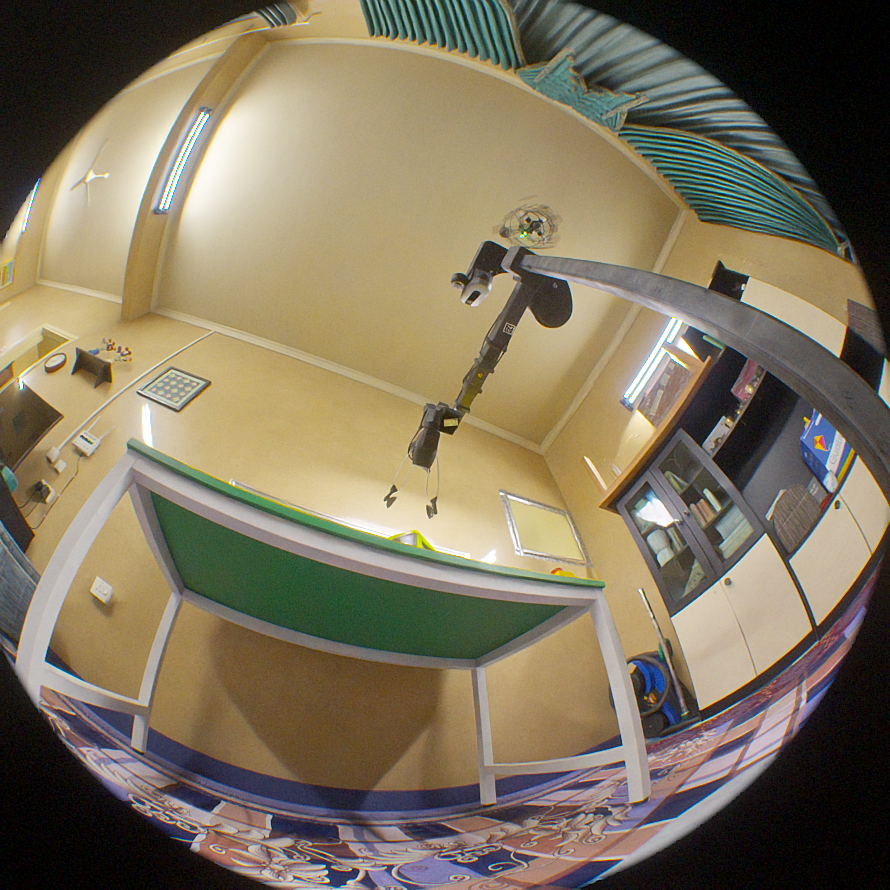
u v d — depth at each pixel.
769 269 0.861
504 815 0.371
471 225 2.145
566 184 1.827
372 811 0.453
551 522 2.455
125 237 1.617
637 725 0.366
